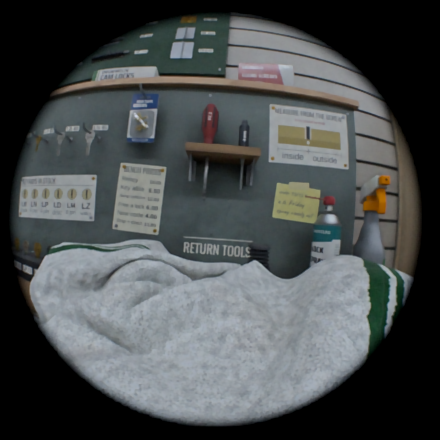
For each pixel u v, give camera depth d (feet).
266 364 0.375
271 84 1.225
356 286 0.413
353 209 1.259
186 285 0.536
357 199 1.885
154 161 1.269
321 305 0.394
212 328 0.487
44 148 1.276
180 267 0.711
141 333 0.407
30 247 1.276
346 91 1.886
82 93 1.274
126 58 1.845
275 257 1.263
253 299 0.587
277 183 1.259
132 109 1.184
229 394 0.293
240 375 0.353
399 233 1.835
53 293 0.563
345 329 0.314
